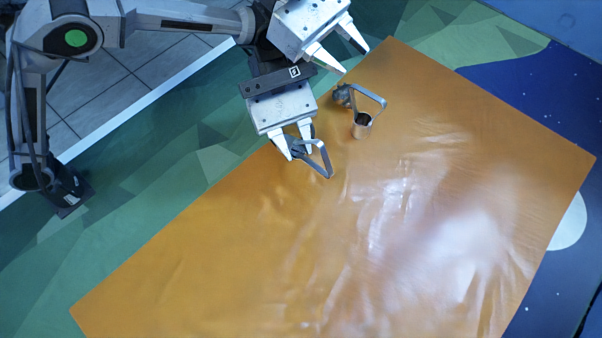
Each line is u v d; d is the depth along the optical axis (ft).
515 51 2.973
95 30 1.441
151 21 1.582
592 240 2.176
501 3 3.191
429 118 2.627
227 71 2.858
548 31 3.064
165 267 2.101
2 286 2.044
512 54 2.955
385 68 2.868
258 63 1.887
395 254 2.138
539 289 2.037
